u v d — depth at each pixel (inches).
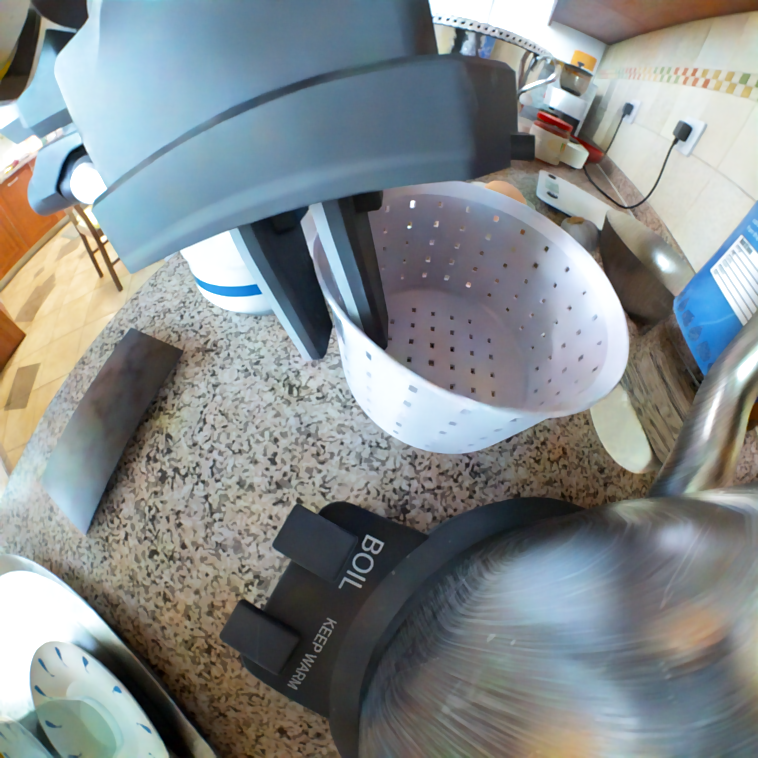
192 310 7.44
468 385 6.99
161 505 4.94
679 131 9.40
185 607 4.03
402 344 7.37
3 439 30.72
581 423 6.92
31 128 5.85
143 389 5.81
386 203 5.73
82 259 57.96
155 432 5.67
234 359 6.81
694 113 8.11
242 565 4.68
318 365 6.97
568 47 26.57
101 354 6.42
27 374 38.81
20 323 44.90
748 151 4.61
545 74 24.72
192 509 5.03
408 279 8.06
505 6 24.38
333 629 3.71
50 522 3.99
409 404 4.35
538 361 6.86
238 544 4.86
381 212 5.83
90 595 3.52
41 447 4.78
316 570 3.90
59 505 4.06
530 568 2.19
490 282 7.66
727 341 2.87
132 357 6.18
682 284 9.02
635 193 17.00
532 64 7.26
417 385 3.61
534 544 2.60
